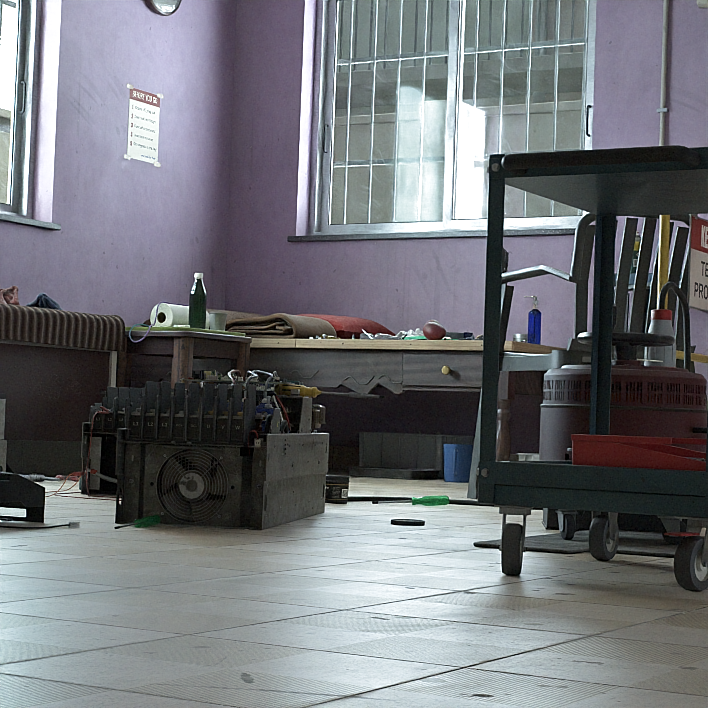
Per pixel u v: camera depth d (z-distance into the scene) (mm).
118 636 1614
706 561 2284
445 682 1404
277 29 7507
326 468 3842
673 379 3080
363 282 7213
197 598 1971
